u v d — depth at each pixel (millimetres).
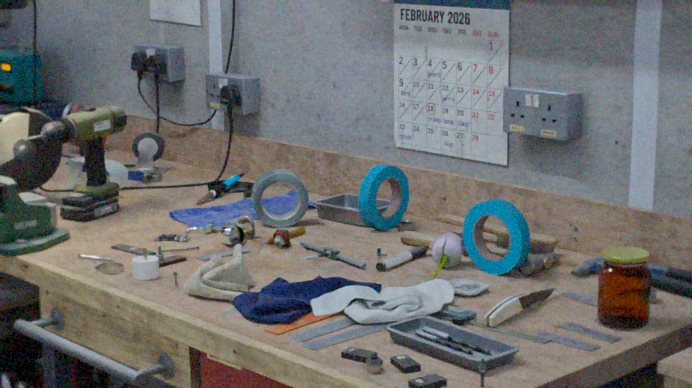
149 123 3216
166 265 2218
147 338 2053
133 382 1961
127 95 3306
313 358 1747
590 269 2121
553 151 2299
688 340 1876
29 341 2875
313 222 2519
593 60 2200
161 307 1985
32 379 2894
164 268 2204
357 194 2680
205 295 2011
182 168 3076
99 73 3389
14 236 2332
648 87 2126
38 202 2365
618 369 1759
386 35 2565
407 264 2209
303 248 2324
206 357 1947
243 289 2013
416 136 2543
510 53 2335
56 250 2333
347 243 2355
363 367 1710
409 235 2324
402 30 2523
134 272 2136
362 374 1684
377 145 2638
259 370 1803
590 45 2200
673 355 1740
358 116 2666
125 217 2582
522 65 2318
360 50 2629
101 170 2592
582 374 1700
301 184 2465
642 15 2111
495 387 1632
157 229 2480
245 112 2879
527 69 2311
